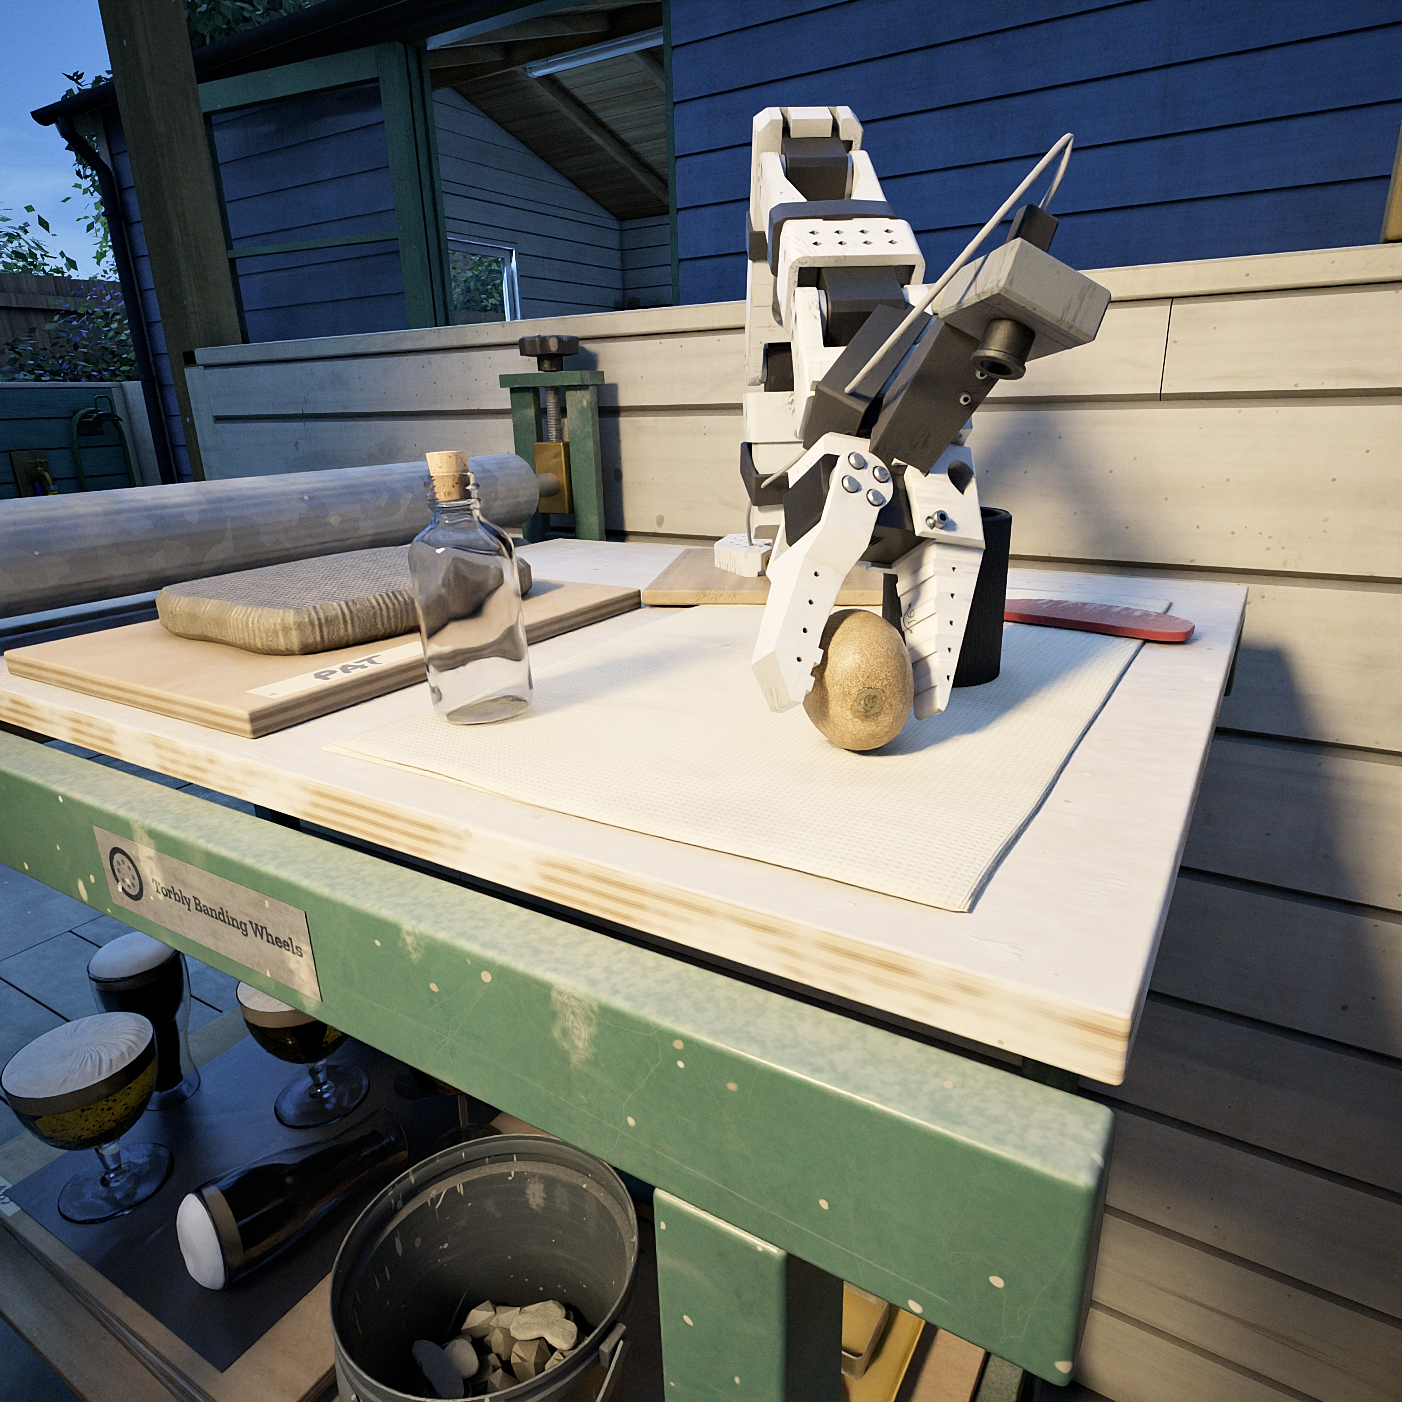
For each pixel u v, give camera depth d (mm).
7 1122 1334
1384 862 662
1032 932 216
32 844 396
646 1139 235
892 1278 204
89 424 3867
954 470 341
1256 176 1763
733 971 1031
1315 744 668
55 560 512
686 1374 255
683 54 2275
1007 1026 200
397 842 300
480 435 995
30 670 440
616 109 4828
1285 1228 777
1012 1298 188
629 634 487
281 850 310
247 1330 768
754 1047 210
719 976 236
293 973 307
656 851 259
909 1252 199
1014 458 715
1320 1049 721
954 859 244
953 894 228
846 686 300
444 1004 266
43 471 3659
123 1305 794
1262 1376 831
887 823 264
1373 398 594
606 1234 734
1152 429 661
